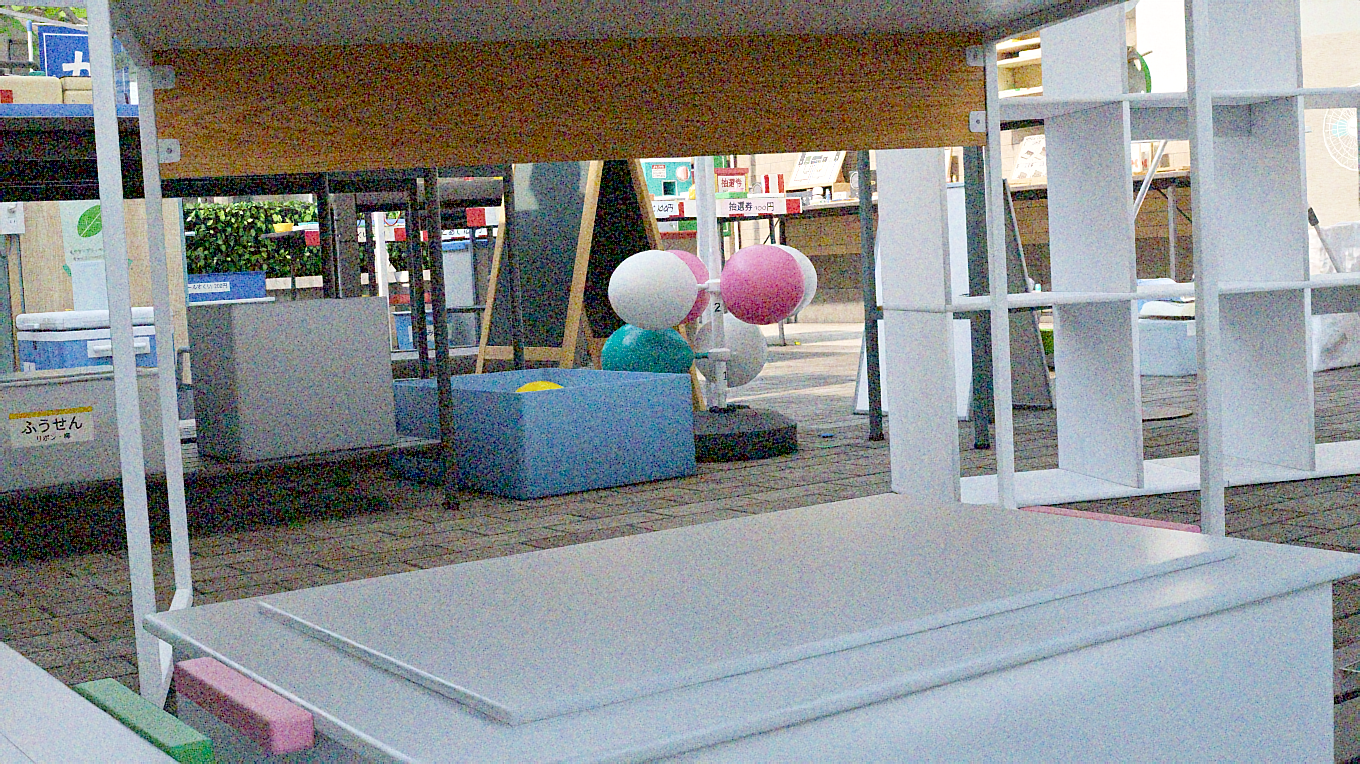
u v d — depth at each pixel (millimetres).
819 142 2273
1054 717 532
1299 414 2696
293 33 1986
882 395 4134
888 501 794
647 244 4027
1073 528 690
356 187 3970
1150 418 3675
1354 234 4821
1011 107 2576
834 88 2274
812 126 2269
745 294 3288
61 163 2969
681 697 475
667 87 2215
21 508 3229
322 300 2821
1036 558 629
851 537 699
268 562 2445
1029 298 2591
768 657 502
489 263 6683
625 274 3331
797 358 6640
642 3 1914
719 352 3483
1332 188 6829
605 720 455
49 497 3382
